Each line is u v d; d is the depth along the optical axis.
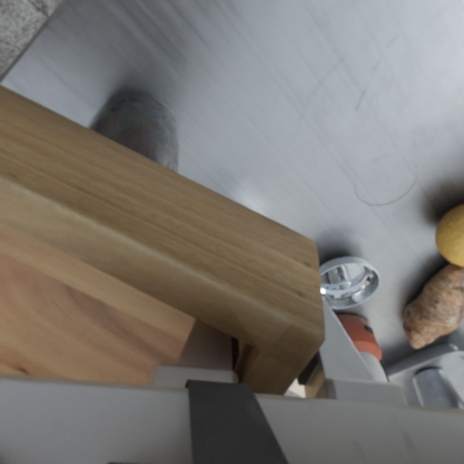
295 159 0.369
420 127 0.354
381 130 0.354
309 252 0.110
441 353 0.577
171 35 0.293
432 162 0.380
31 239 0.129
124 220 0.081
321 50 0.305
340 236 0.439
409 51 0.310
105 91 0.318
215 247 0.089
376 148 0.366
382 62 0.314
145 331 0.137
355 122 0.347
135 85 0.316
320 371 0.088
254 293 0.079
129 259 0.077
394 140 0.362
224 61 0.307
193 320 0.132
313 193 0.397
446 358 0.627
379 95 0.332
